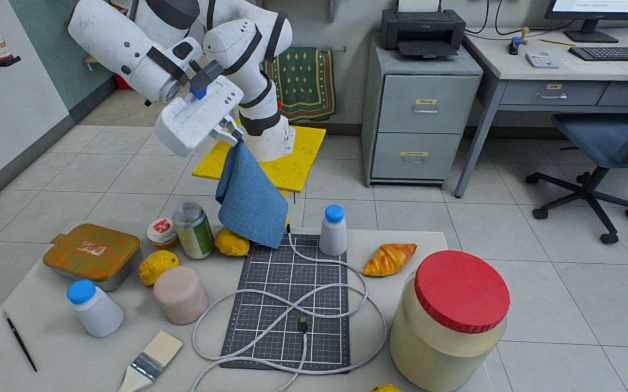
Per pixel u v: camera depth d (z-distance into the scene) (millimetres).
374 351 577
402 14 1744
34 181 2096
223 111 611
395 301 648
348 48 2048
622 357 1262
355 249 744
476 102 2232
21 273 1578
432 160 1834
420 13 1754
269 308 636
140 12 573
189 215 661
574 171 2110
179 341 581
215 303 645
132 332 607
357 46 2038
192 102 581
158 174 2135
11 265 1613
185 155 552
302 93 2148
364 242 759
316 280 681
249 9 851
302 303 643
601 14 1676
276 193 719
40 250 1681
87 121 2659
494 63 1503
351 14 1923
